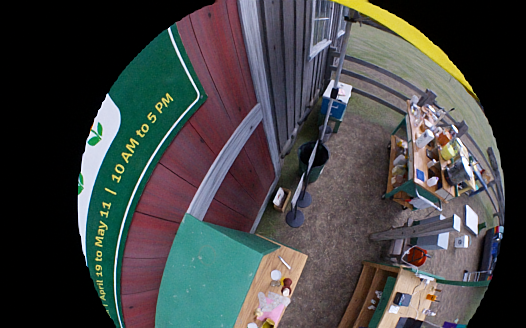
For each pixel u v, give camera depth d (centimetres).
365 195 215.0
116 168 22.3
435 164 127.9
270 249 60.9
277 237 199.0
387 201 212.0
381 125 259.1
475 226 179.1
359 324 124.2
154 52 12.7
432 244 86.3
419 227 102.3
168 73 24.2
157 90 24.7
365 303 131.6
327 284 180.2
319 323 163.9
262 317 99.9
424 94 154.0
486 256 121.2
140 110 22.9
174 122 38.2
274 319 99.5
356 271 184.0
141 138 28.1
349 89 185.5
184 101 37.4
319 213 207.9
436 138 126.9
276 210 209.6
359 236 197.8
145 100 22.7
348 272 184.1
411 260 125.4
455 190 104.9
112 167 20.6
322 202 212.4
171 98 31.6
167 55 18.4
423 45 14.0
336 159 232.7
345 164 230.1
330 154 232.6
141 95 20.2
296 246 195.4
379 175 224.9
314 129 251.1
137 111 22.0
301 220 203.5
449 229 67.9
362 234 198.5
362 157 234.4
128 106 17.7
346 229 201.0
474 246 175.2
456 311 132.0
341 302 172.1
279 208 189.8
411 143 148.0
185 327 27.5
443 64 14.0
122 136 20.7
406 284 97.1
